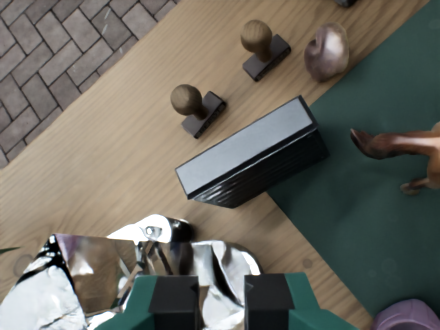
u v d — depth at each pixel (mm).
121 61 506
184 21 490
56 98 1719
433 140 266
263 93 438
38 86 1764
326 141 403
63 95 1711
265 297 87
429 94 383
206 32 477
